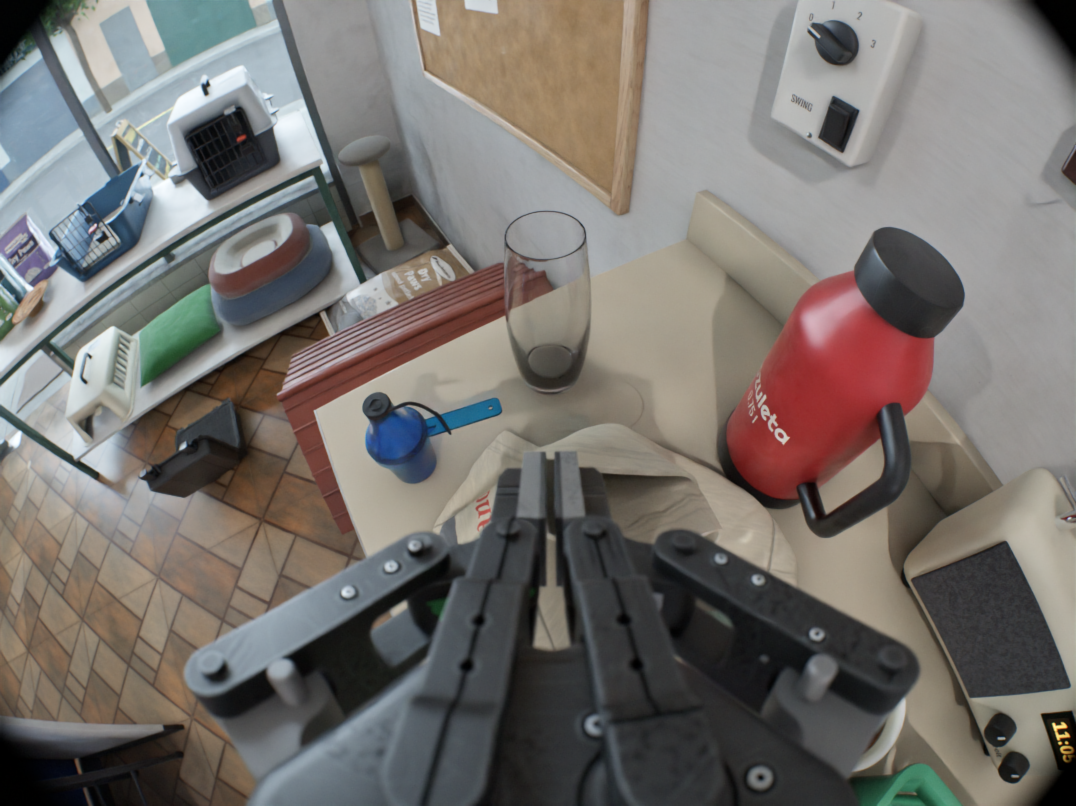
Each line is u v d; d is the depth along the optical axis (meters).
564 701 0.057
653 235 0.626
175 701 0.939
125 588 1.119
